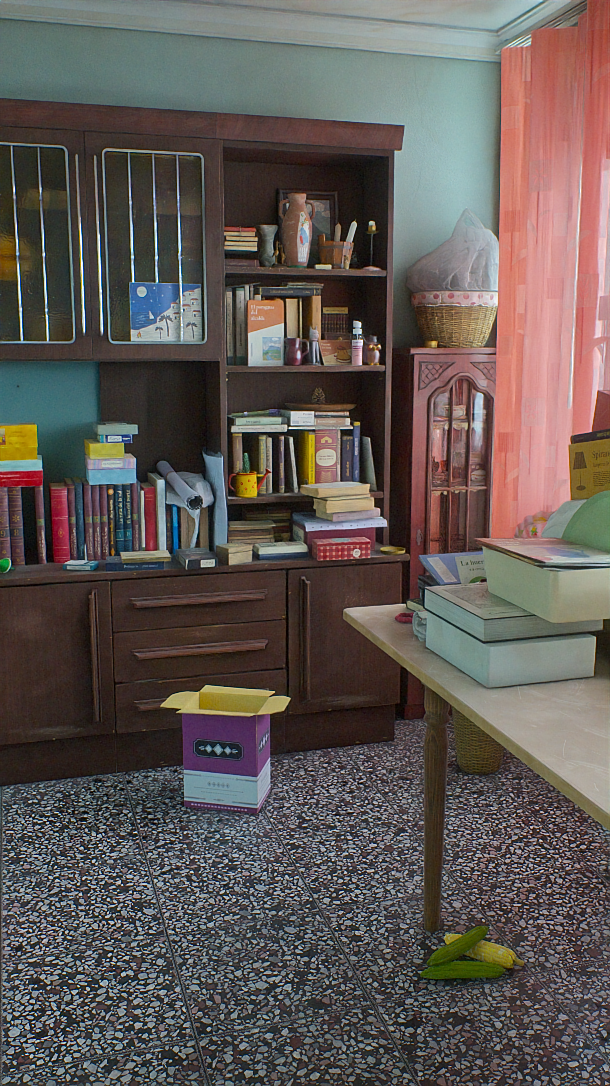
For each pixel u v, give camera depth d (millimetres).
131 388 3658
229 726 3146
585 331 3032
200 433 3760
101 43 3441
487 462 3878
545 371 3414
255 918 2598
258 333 3538
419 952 2452
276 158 3556
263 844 2986
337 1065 2066
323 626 3570
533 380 3423
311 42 3627
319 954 2444
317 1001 2268
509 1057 2089
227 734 3152
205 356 3436
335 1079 2026
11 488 3364
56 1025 2187
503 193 3500
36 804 3247
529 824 3113
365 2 3437
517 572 2160
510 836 3036
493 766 3464
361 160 3593
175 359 3427
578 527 2338
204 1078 2029
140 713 3427
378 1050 2110
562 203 3312
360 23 3605
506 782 3414
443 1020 2204
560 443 3313
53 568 3369
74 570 3339
